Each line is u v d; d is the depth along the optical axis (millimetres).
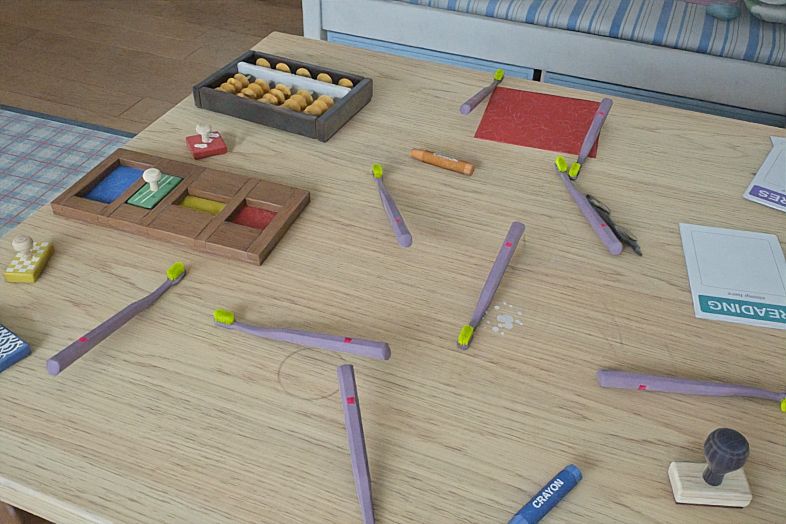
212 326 700
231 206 821
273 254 784
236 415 621
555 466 592
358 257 784
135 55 2872
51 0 3270
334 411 627
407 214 845
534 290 752
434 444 604
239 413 623
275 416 622
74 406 624
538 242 813
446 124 1005
